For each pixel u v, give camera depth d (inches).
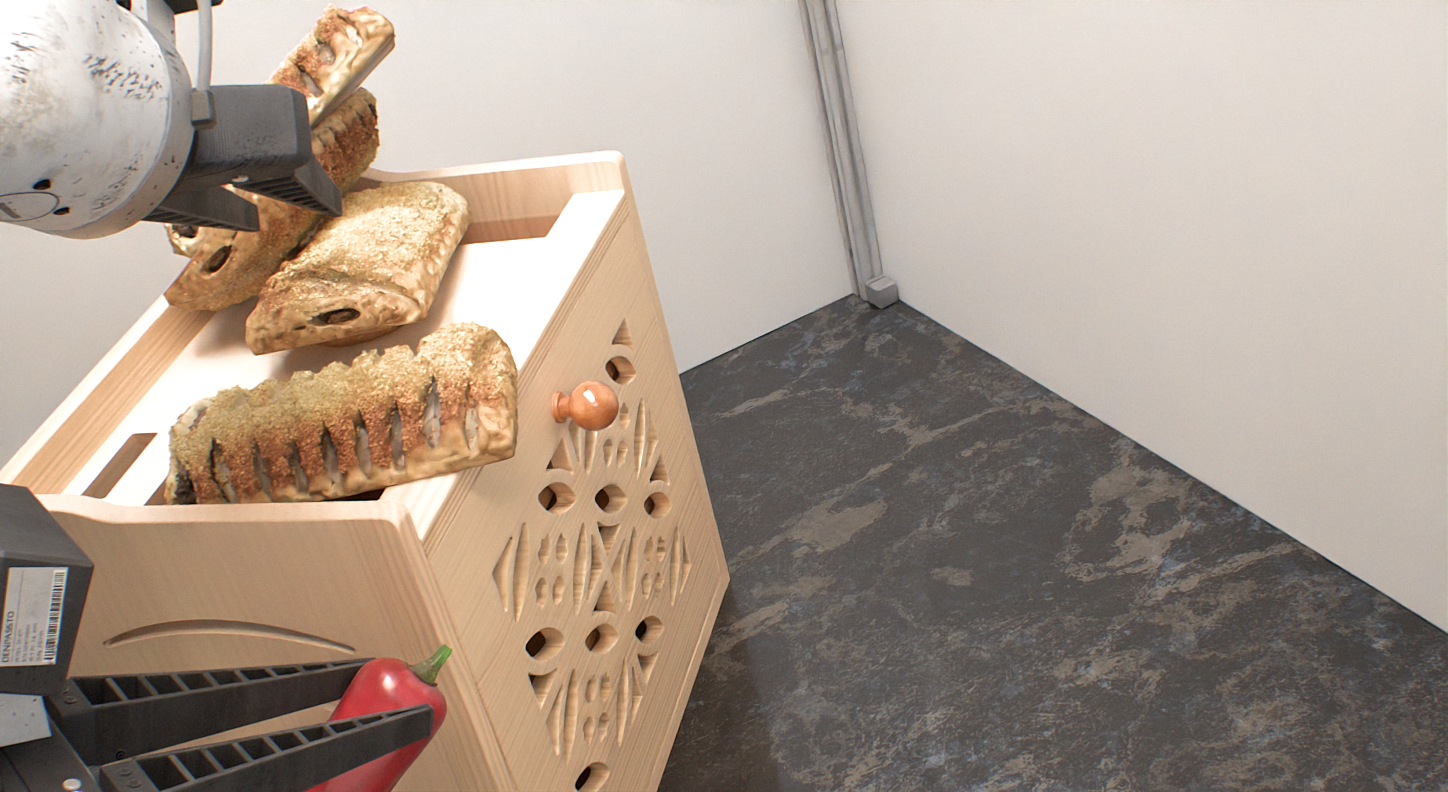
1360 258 31.67
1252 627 35.34
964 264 45.96
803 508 42.39
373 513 24.62
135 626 27.24
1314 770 31.53
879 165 47.89
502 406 26.54
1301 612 35.39
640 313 35.16
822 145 48.62
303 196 25.61
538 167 34.65
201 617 26.69
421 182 33.96
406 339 30.75
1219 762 32.28
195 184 22.56
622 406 34.10
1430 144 28.70
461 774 27.44
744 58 46.15
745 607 39.49
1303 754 31.95
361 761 22.87
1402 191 29.85
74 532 26.26
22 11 16.92
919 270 48.46
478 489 27.23
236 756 21.54
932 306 48.70
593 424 30.12
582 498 31.60
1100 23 35.90
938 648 36.91
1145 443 41.55
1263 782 31.58
